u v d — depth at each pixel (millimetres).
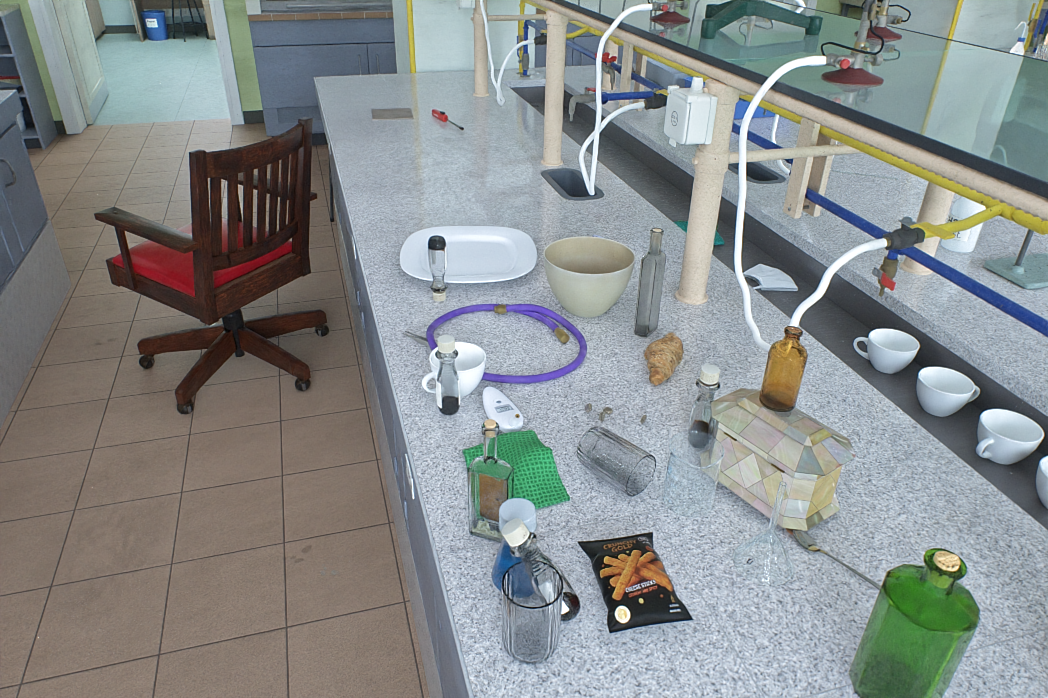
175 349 2875
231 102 5857
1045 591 925
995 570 953
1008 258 1745
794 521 994
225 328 2829
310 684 1774
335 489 2351
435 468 1105
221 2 5502
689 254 1519
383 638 1886
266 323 2927
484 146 2505
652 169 2633
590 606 895
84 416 2654
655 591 871
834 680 816
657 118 2852
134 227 2400
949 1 4228
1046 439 1299
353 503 2299
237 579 2039
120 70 7622
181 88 6983
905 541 994
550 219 1954
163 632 1891
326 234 4084
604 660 833
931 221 1644
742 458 1031
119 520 2222
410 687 1771
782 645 853
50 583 2018
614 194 2124
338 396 2782
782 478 980
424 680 1787
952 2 4210
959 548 984
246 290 2611
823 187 1607
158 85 7074
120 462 2446
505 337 1433
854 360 1571
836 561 962
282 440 2556
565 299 1463
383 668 1813
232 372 2909
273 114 5245
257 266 2678
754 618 884
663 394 1278
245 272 2638
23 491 2322
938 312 1546
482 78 3082
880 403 1264
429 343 1372
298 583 2031
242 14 5588
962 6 4197
